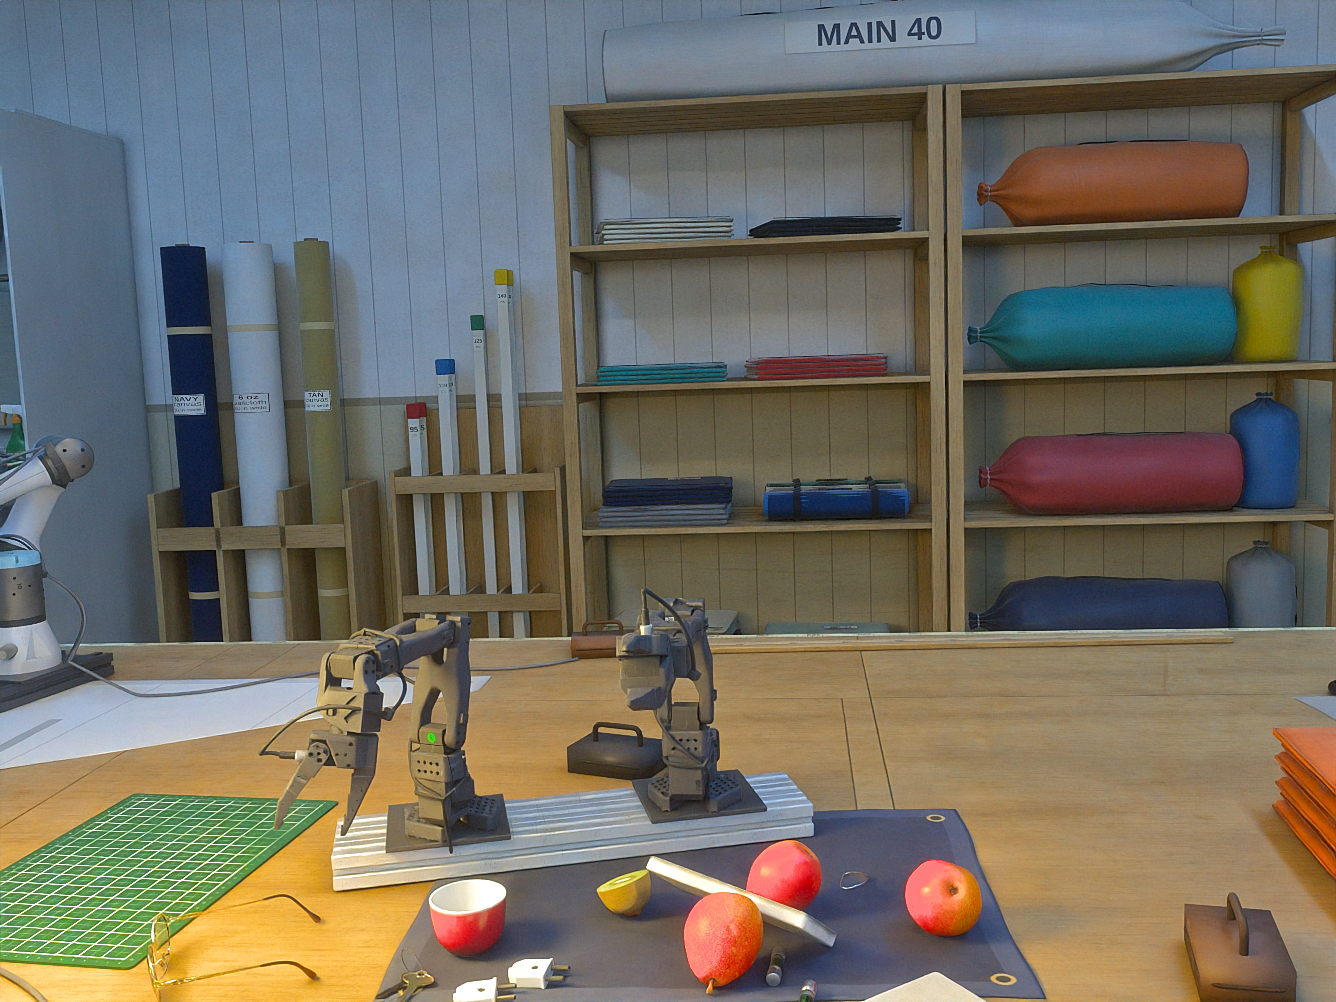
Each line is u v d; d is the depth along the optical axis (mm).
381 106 4451
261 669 2385
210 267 4580
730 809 1453
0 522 4760
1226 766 1677
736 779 1552
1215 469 3884
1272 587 4002
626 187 4410
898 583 4498
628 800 1510
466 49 4400
